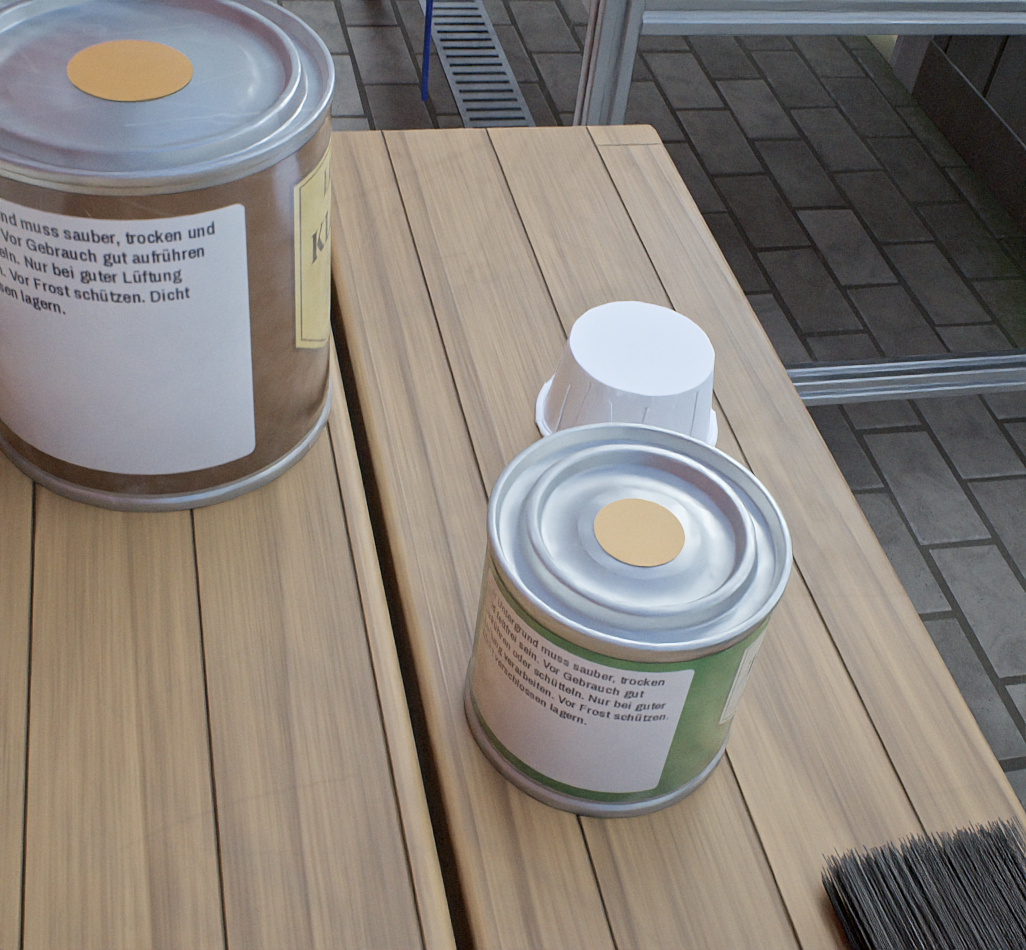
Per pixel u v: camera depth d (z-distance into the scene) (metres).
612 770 0.332
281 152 0.341
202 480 0.400
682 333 0.440
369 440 0.438
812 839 0.349
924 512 1.694
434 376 0.461
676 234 0.538
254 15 0.382
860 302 1.999
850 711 0.380
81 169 0.328
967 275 2.084
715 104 2.371
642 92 2.374
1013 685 1.514
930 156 2.331
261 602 0.383
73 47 0.364
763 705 0.378
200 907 0.317
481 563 0.403
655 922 0.328
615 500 0.331
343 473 0.423
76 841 0.325
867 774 0.365
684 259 0.527
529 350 0.476
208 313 0.358
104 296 0.346
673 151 2.243
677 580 0.315
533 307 0.494
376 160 0.552
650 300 0.505
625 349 0.431
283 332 0.383
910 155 2.324
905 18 1.199
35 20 0.374
